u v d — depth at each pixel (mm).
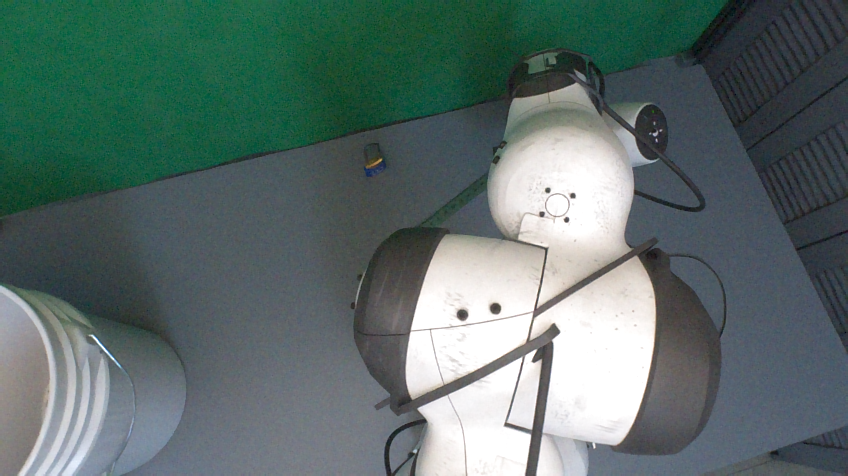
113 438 672
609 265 272
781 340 939
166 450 859
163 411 800
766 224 1007
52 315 595
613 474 865
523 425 281
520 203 305
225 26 679
